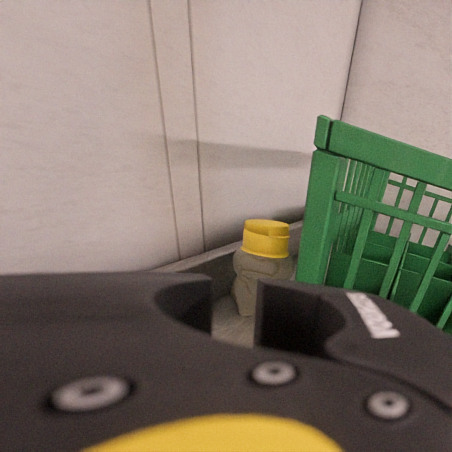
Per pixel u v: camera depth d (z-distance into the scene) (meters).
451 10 0.581
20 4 0.172
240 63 0.345
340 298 0.064
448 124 0.692
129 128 0.254
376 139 0.247
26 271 0.222
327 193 0.273
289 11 0.392
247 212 0.470
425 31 0.599
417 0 0.574
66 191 0.227
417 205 0.283
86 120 0.223
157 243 0.326
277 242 0.349
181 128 0.302
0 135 0.183
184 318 0.061
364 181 0.491
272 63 0.398
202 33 0.287
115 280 0.051
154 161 0.287
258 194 0.481
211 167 0.361
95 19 0.207
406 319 0.057
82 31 0.202
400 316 0.058
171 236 0.341
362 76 0.644
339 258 0.427
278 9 0.372
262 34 0.362
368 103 0.672
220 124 0.350
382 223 0.834
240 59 0.343
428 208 0.806
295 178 0.585
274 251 0.353
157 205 0.308
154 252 0.327
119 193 0.266
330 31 0.509
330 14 0.489
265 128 0.435
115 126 0.243
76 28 0.199
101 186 0.250
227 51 0.322
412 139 0.711
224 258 0.393
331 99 0.609
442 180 0.267
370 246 0.518
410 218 0.289
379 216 0.822
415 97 0.663
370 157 0.255
